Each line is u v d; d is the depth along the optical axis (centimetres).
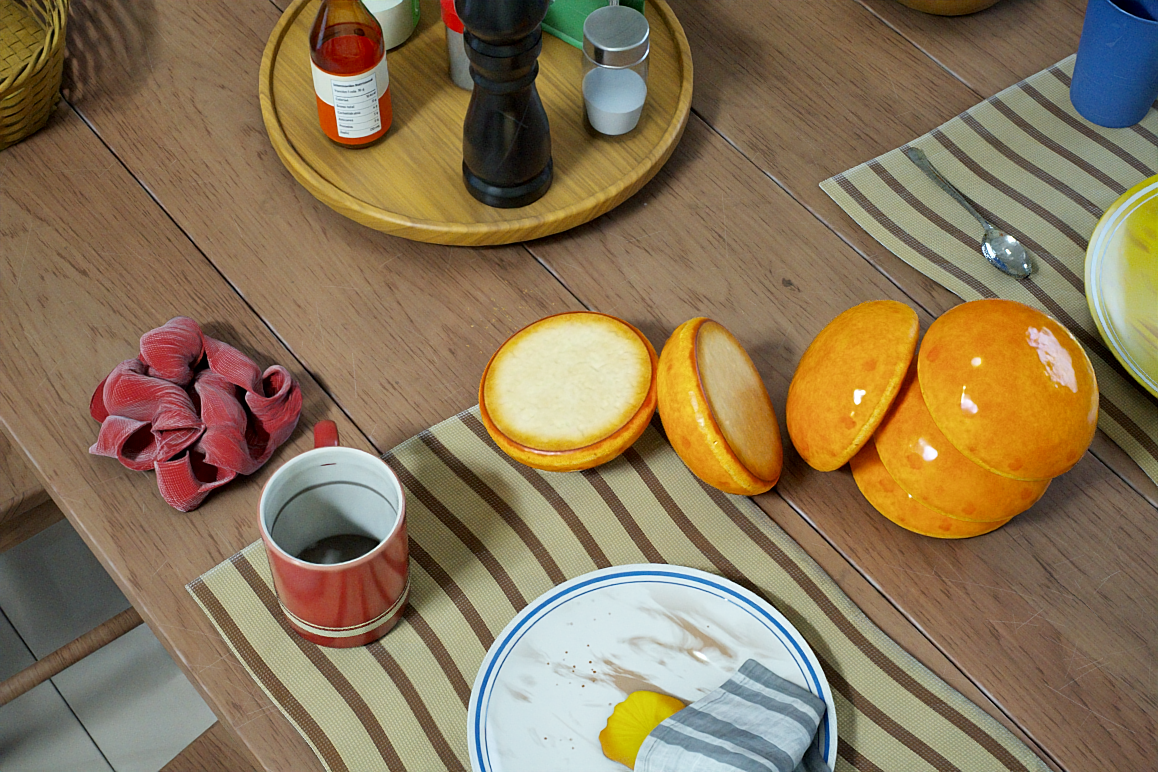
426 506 109.4
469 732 98.5
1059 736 100.9
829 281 120.1
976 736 100.6
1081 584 106.7
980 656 103.8
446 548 107.7
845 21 134.8
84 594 192.0
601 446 106.2
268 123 123.5
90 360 116.1
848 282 120.1
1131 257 120.0
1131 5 126.5
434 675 102.7
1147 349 115.5
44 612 190.7
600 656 102.8
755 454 106.4
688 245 121.9
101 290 119.5
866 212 123.3
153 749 181.6
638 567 104.7
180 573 106.9
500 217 119.2
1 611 190.8
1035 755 99.9
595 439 106.4
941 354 101.1
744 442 105.6
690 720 97.8
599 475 110.8
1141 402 114.0
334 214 123.4
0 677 186.2
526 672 101.7
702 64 132.1
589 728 100.2
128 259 121.0
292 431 111.5
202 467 110.7
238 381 111.4
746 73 131.6
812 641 104.0
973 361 100.1
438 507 109.4
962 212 123.4
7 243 121.8
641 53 117.6
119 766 180.5
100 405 112.0
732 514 109.0
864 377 103.2
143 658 187.6
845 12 135.4
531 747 99.3
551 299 119.1
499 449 111.8
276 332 117.5
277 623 104.6
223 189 124.7
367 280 120.0
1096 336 117.1
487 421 108.8
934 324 103.3
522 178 117.7
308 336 117.3
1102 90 125.2
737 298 119.3
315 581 97.2
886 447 104.7
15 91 120.7
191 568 107.1
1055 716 101.7
